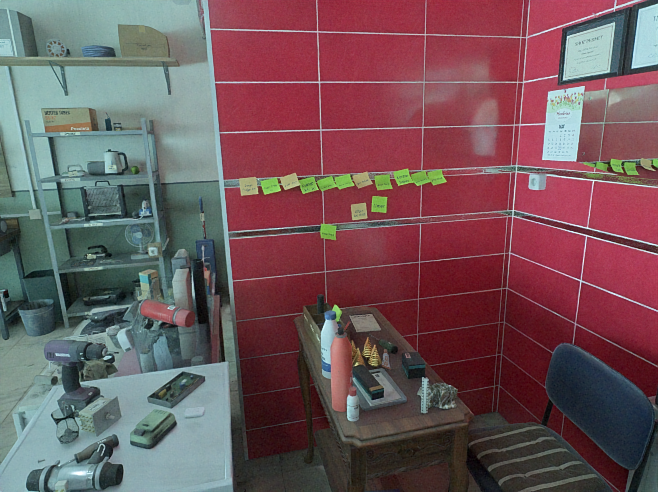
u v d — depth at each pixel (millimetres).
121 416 1275
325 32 1843
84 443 1170
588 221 1806
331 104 1921
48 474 990
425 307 2288
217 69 1776
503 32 2031
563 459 1487
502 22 2018
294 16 1799
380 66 1932
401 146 2044
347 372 1279
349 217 2067
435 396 1345
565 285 1961
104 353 1242
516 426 1658
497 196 2232
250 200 1936
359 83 1928
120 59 3620
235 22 1751
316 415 2287
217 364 1560
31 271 4168
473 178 2175
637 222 1587
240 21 1755
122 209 3962
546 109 1981
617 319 1707
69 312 3931
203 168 4321
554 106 1925
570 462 1474
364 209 2073
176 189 4307
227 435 1183
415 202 2131
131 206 4245
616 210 1669
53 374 1659
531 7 2016
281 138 1904
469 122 2098
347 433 1216
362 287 2172
